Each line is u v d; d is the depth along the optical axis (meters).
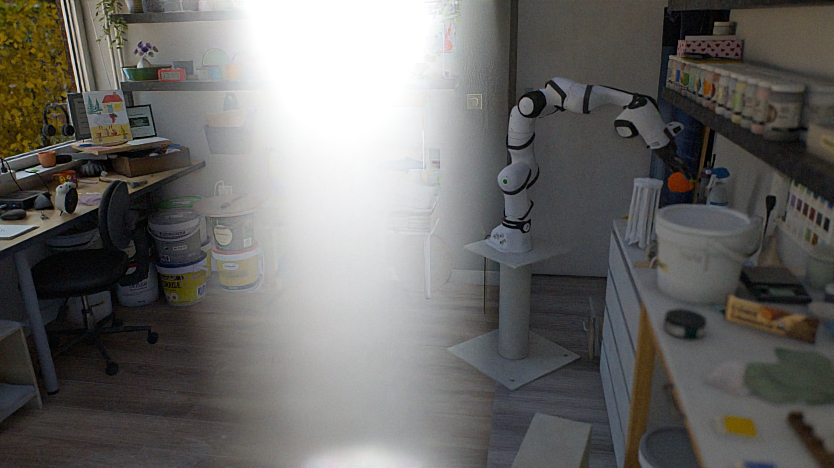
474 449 2.341
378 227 0.067
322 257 0.067
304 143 0.063
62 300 3.380
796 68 2.016
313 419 0.073
